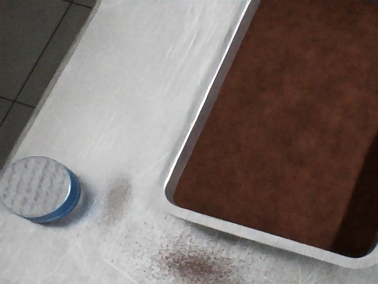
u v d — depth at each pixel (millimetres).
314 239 768
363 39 832
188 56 877
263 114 814
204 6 895
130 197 830
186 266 801
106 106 866
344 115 808
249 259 798
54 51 1890
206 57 875
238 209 784
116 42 890
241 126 812
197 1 898
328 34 838
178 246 809
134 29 894
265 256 798
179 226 816
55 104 872
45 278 810
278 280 789
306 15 846
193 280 795
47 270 813
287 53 834
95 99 870
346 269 787
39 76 1872
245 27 837
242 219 781
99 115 863
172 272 801
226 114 818
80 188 824
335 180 785
